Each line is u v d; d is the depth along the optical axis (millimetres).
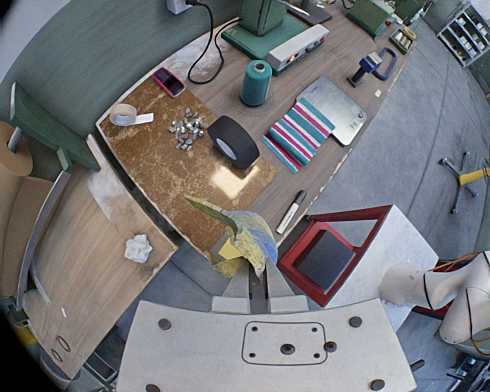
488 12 1608
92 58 331
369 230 1550
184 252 1232
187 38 613
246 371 50
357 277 543
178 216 496
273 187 573
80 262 388
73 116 386
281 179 583
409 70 2269
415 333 1372
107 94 476
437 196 1827
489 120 2939
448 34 3029
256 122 610
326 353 59
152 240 482
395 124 1901
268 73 504
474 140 2392
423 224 1693
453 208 1863
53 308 263
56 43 187
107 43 344
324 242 1128
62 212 407
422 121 2043
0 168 89
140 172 498
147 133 528
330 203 1536
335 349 60
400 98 2036
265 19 590
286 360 56
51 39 165
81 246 405
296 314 79
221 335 66
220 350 58
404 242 606
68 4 143
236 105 611
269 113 626
